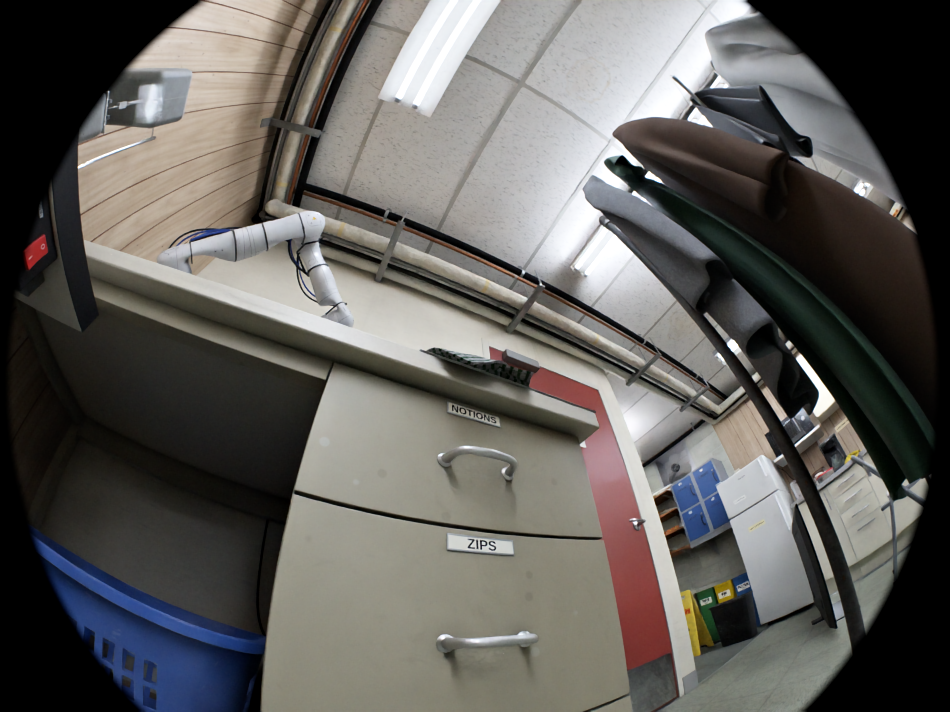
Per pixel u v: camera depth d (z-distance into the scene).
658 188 0.601
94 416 0.545
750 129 0.440
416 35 0.880
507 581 0.356
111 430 0.590
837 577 0.210
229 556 0.674
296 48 0.900
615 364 2.485
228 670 0.237
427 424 0.465
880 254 0.135
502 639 0.262
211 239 0.646
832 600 1.009
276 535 0.791
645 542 1.491
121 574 0.438
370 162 1.529
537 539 0.418
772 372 0.373
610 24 0.933
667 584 1.347
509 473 0.460
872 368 0.183
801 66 0.222
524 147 1.511
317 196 1.599
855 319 0.224
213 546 0.664
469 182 1.658
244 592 0.634
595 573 0.418
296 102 1.147
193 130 0.672
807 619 1.008
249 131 1.037
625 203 0.510
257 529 0.771
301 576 0.257
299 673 0.191
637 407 3.178
